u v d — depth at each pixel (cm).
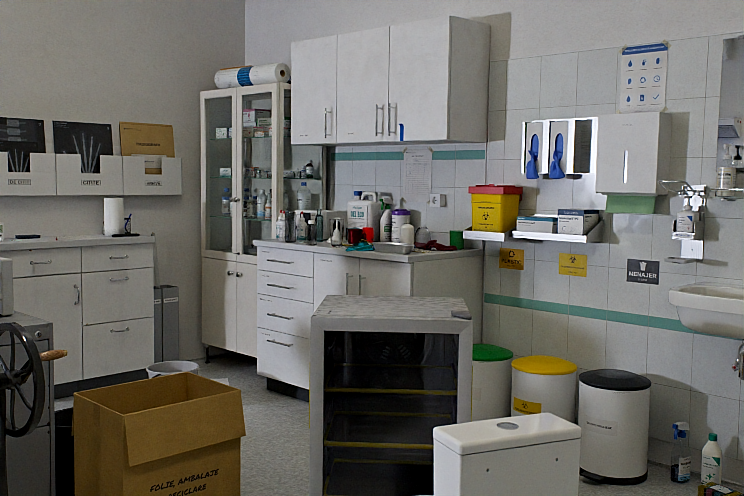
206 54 532.4
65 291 440.6
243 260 496.7
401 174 455.5
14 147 446.4
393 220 443.5
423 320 232.8
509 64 400.1
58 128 464.4
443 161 433.2
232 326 508.6
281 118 468.7
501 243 409.0
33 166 448.8
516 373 363.7
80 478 293.3
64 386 451.5
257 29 543.1
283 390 461.8
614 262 365.4
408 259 375.1
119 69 489.2
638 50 352.1
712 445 327.9
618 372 344.3
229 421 295.1
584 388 340.1
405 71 406.3
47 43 457.3
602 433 333.5
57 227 468.6
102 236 468.8
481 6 411.3
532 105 391.8
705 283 329.3
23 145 449.9
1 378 245.4
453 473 167.6
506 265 407.3
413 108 403.8
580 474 334.5
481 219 394.5
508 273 406.9
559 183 383.4
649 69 349.1
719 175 321.6
